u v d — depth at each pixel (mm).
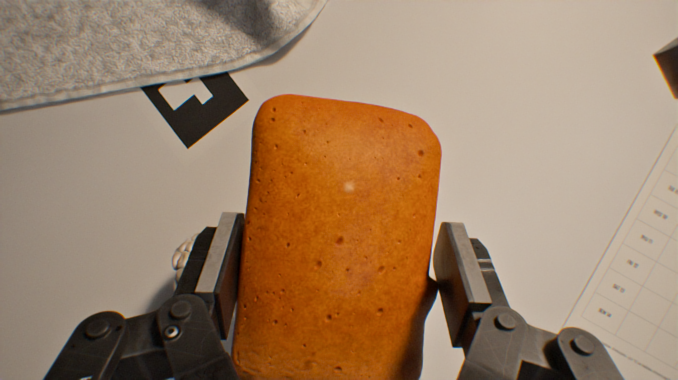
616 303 353
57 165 373
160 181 369
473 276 127
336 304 134
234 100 367
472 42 360
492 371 101
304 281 134
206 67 364
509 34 359
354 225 136
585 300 354
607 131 355
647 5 355
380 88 363
